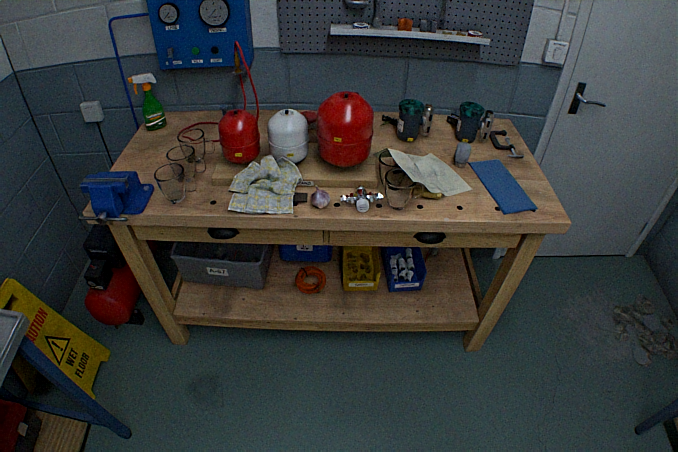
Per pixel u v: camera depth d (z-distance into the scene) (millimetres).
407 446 1417
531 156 1332
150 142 1372
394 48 1342
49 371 956
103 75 1433
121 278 1660
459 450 1392
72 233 1938
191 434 1435
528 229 1103
